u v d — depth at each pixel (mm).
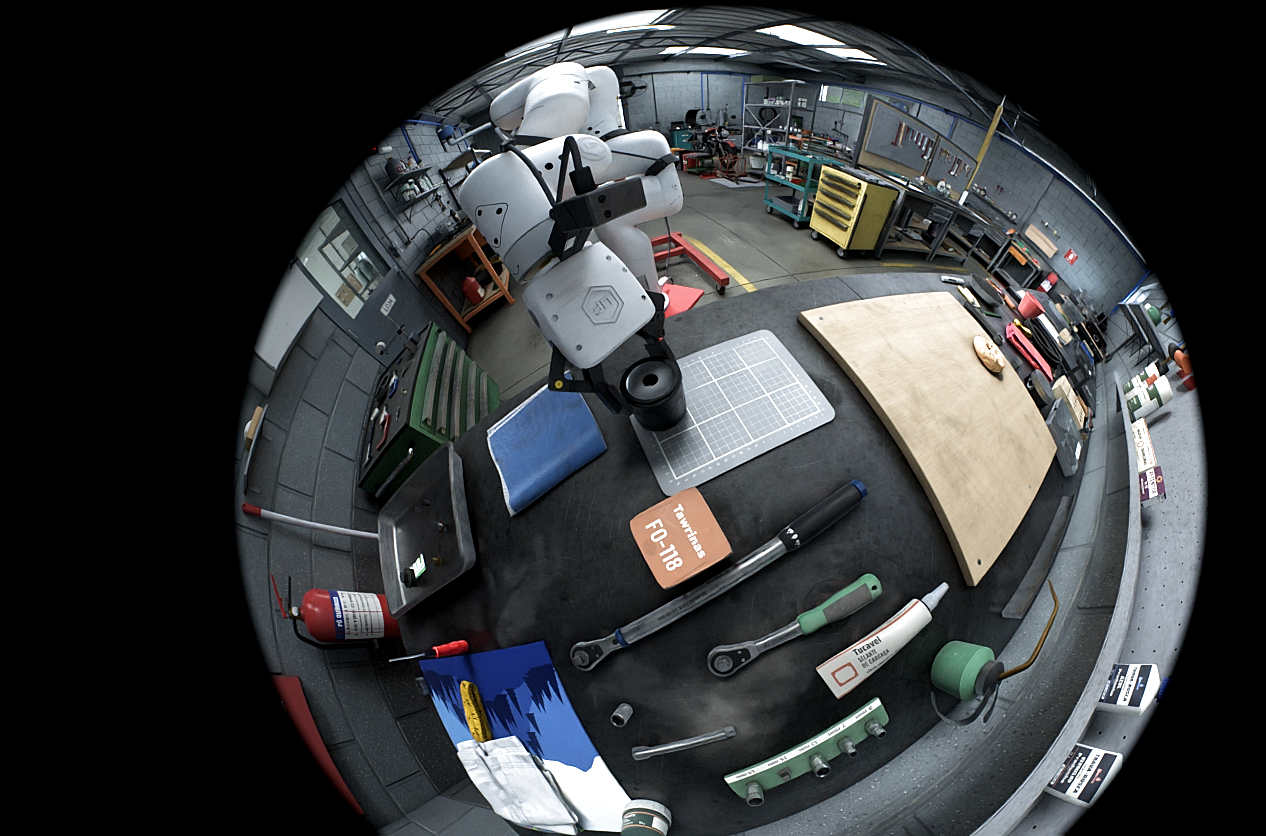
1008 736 112
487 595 273
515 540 293
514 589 277
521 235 116
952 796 96
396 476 533
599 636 267
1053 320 535
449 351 754
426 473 292
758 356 357
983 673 170
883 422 332
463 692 208
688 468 314
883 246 1673
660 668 259
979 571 263
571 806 183
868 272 1734
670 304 555
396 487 610
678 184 276
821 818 171
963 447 310
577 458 312
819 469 317
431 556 280
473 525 297
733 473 316
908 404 325
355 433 451
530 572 284
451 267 1257
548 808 156
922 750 198
